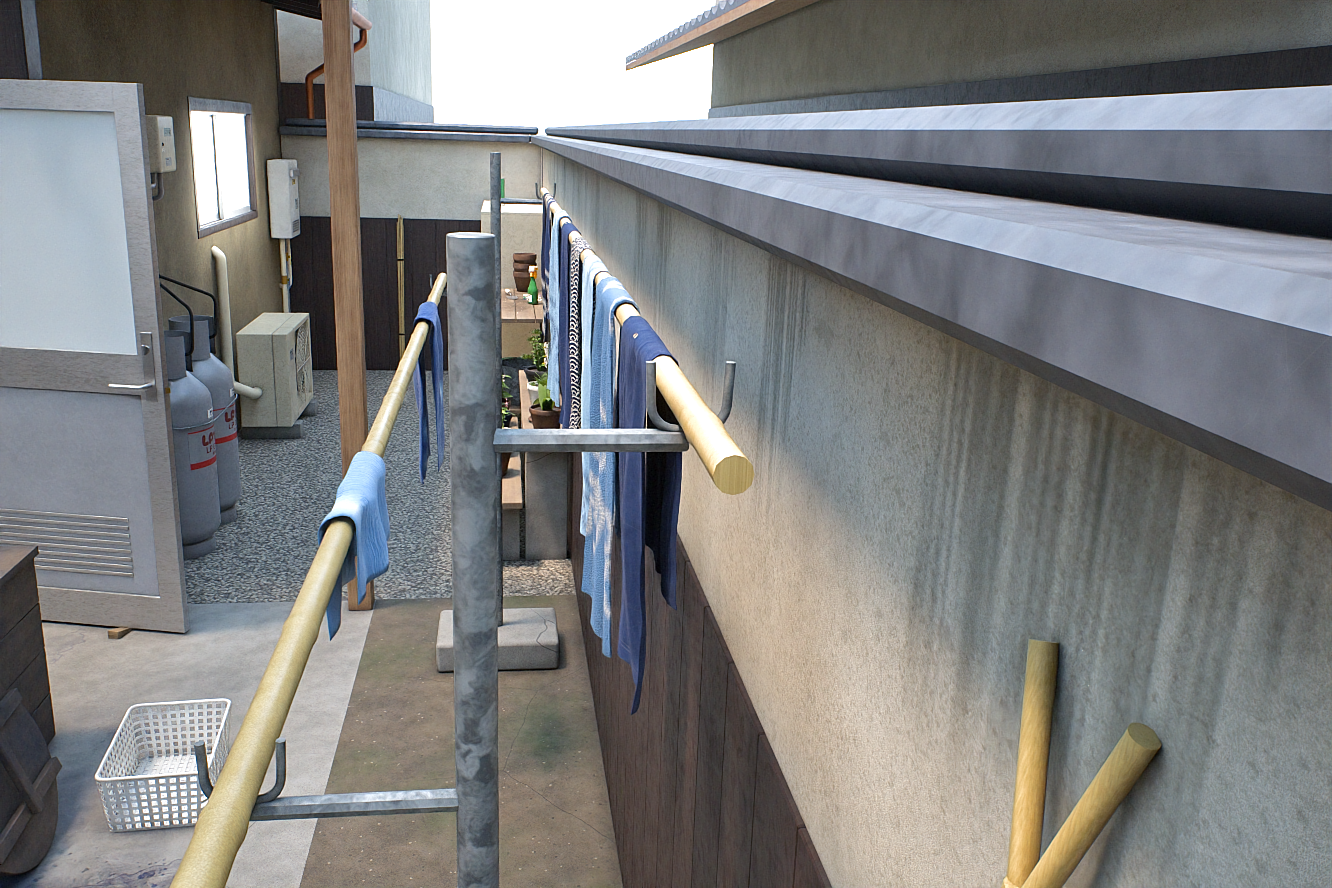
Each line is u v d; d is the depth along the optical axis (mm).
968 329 506
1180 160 529
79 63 4229
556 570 4782
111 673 3769
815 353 1076
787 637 1187
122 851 2859
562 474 4804
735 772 1419
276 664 1019
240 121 6996
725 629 1520
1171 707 504
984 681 700
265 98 7550
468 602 839
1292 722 427
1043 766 595
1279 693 434
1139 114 576
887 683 878
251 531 5113
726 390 835
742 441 1407
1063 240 436
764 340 1286
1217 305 329
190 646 3981
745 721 1358
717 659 1535
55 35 4003
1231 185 492
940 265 536
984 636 700
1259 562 445
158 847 2879
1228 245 400
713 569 1605
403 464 6204
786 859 1163
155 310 3744
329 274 8328
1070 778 594
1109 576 555
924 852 802
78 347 3832
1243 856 455
